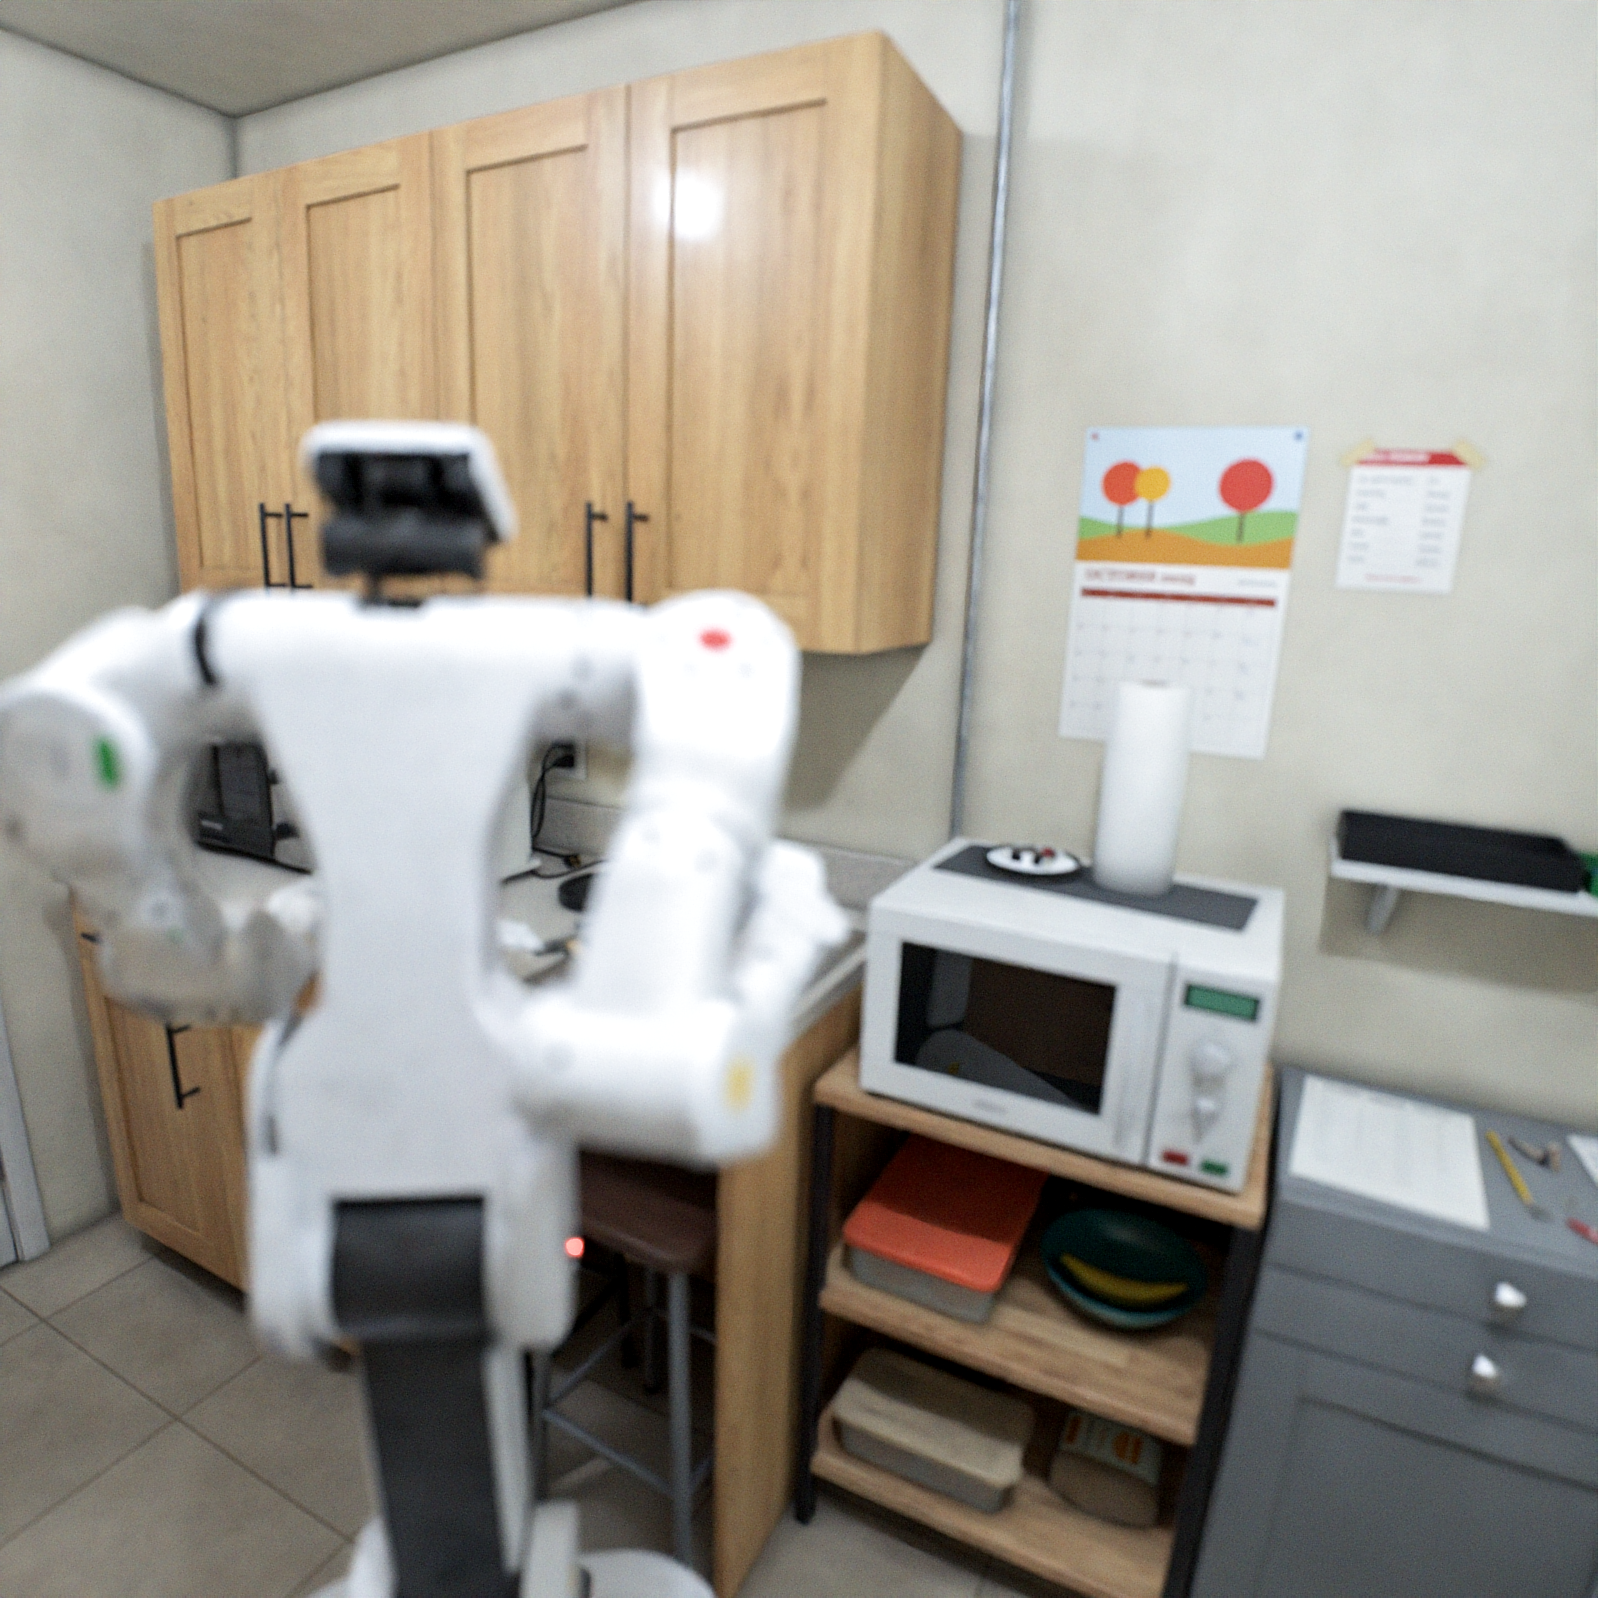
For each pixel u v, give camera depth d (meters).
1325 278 1.254
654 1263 1.275
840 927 0.832
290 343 1.675
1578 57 1.087
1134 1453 1.424
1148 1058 1.140
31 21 1.638
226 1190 1.780
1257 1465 1.227
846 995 1.476
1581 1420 1.042
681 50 1.584
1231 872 1.459
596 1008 0.555
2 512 1.803
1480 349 1.194
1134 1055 1.103
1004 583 1.526
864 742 1.687
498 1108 0.704
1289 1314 1.171
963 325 1.475
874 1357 1.601
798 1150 1.391
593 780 1.971
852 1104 1.334
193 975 0.822
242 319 1.730
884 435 1.310
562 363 1.440
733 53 1.547
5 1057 1.924
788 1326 1.455
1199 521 1.382
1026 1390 1.651
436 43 1.745
